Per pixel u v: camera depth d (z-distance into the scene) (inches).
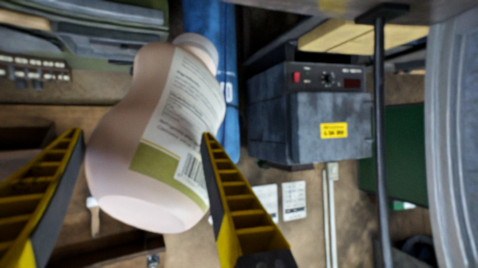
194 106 7.91
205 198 7.12
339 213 61.84
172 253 47.11
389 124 53.95
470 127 22.43
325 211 59.59
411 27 31.69
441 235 23.27
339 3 17.30
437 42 22.91
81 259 39.08
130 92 7.30
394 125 52.97
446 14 21.46
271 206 54.67
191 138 7.02
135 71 8.06
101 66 38.99
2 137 37.74
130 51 27.31
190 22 39.12
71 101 41.11
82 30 24.07
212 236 49.93
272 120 40.40
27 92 39.37
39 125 38.88
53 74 37.41
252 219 4.87
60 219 4.64
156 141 6.20
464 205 22.66
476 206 22.64
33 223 3.83
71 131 5.65
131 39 25.50
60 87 40.63
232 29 40.62
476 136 22.20
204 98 8.50
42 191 4.58
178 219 6.63
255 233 4.47
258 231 4.46
